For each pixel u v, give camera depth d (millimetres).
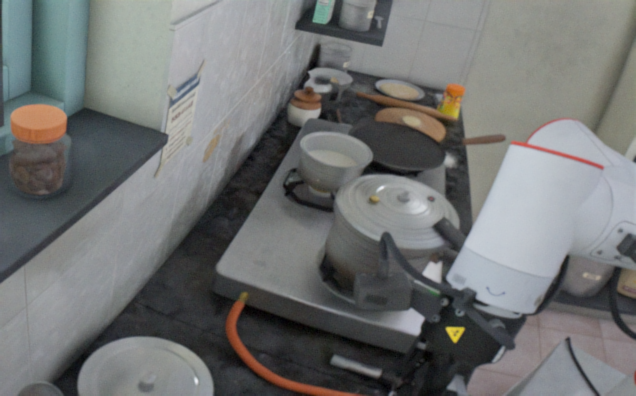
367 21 1348
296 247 856
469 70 1717
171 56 658
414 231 655
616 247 250
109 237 641
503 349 252
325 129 1324
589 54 1448
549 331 1263
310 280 766
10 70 684
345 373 625
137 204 696
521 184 292
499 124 1684
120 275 723
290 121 1514
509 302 258
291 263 812
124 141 662
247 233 900
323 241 870
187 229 991
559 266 262
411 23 1800
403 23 1817
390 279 328
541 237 264
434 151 1117
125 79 706
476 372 1165
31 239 461
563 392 563
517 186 294
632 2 1325
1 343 468
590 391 541
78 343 659
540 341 1228
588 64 1455
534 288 255
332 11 1559
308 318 717
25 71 713
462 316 275
